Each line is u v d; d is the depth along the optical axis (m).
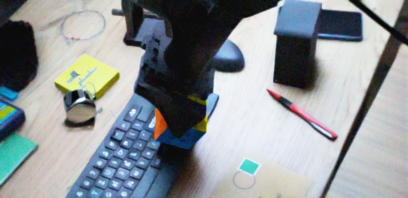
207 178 0.913
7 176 0.919
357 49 1.078
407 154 0.887
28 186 0.915
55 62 1.084
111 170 0.904
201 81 0.821
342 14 1.126
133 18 1.088
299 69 0.992
